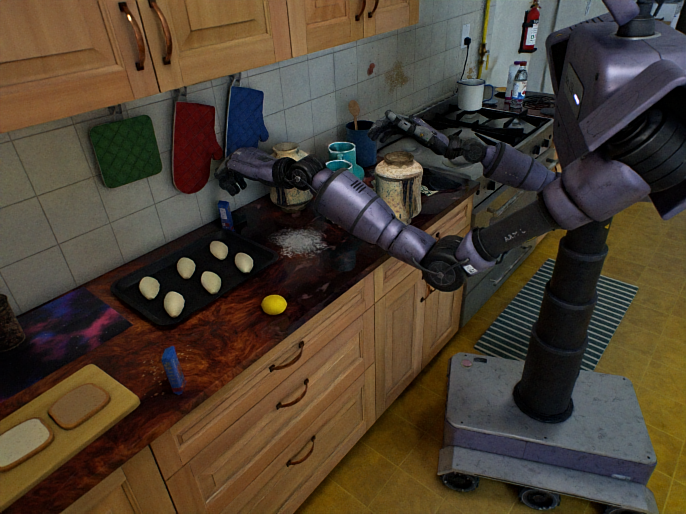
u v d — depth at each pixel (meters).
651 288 2.745
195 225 1.708
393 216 1.276
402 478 1.856
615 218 3.401
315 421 1.574
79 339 1.258
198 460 1.189
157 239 1.608
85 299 1.399
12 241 1.281
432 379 2.254
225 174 1.503
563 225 1.009
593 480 1.645
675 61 0.943
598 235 1.347
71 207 1.365
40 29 0.895
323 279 1.428
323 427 1.648
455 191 1.872
